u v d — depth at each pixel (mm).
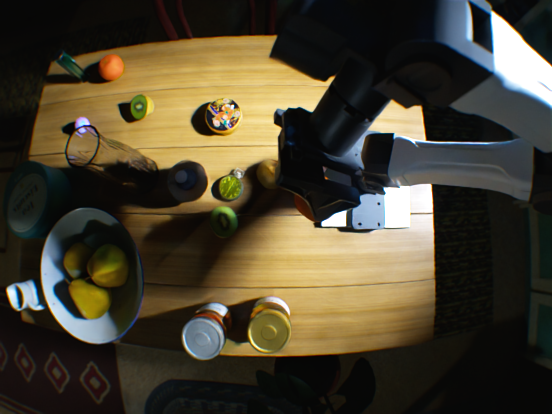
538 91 137
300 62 203
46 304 437
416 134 568
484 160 281
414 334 504
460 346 1207
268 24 709
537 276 1136
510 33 138
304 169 268
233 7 1454
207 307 449
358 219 513
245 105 563
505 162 262
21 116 1311
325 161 264
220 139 550
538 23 972
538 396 1151
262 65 579
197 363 1160
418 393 1164
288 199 536
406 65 149
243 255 517
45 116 546
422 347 1204
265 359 1177
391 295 515
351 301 511
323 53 194
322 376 952
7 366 1060
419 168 343
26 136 1293
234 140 550
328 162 265
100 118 549
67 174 527
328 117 246
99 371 1116
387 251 528
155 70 570
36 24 1426
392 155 376
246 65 578
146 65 572
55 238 445
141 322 488
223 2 1458
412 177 364
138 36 1403
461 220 1304
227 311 484
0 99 1321
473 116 1400
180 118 554
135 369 1136
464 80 148
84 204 519
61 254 459
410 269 524
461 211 1311
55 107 550
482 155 284
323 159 262
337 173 535
